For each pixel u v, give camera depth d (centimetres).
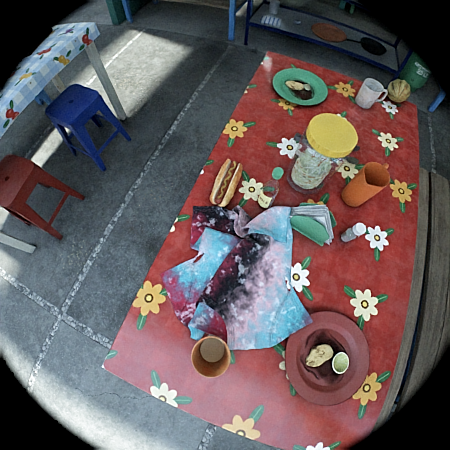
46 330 118.3
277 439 45.2
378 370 50.3
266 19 195.2
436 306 83.2
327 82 86.3
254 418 47.1
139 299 56.5
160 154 161.5
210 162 71.4
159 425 103.2
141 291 57.2
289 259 60.3
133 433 101.0
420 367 74.6
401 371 74.7
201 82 189.6
